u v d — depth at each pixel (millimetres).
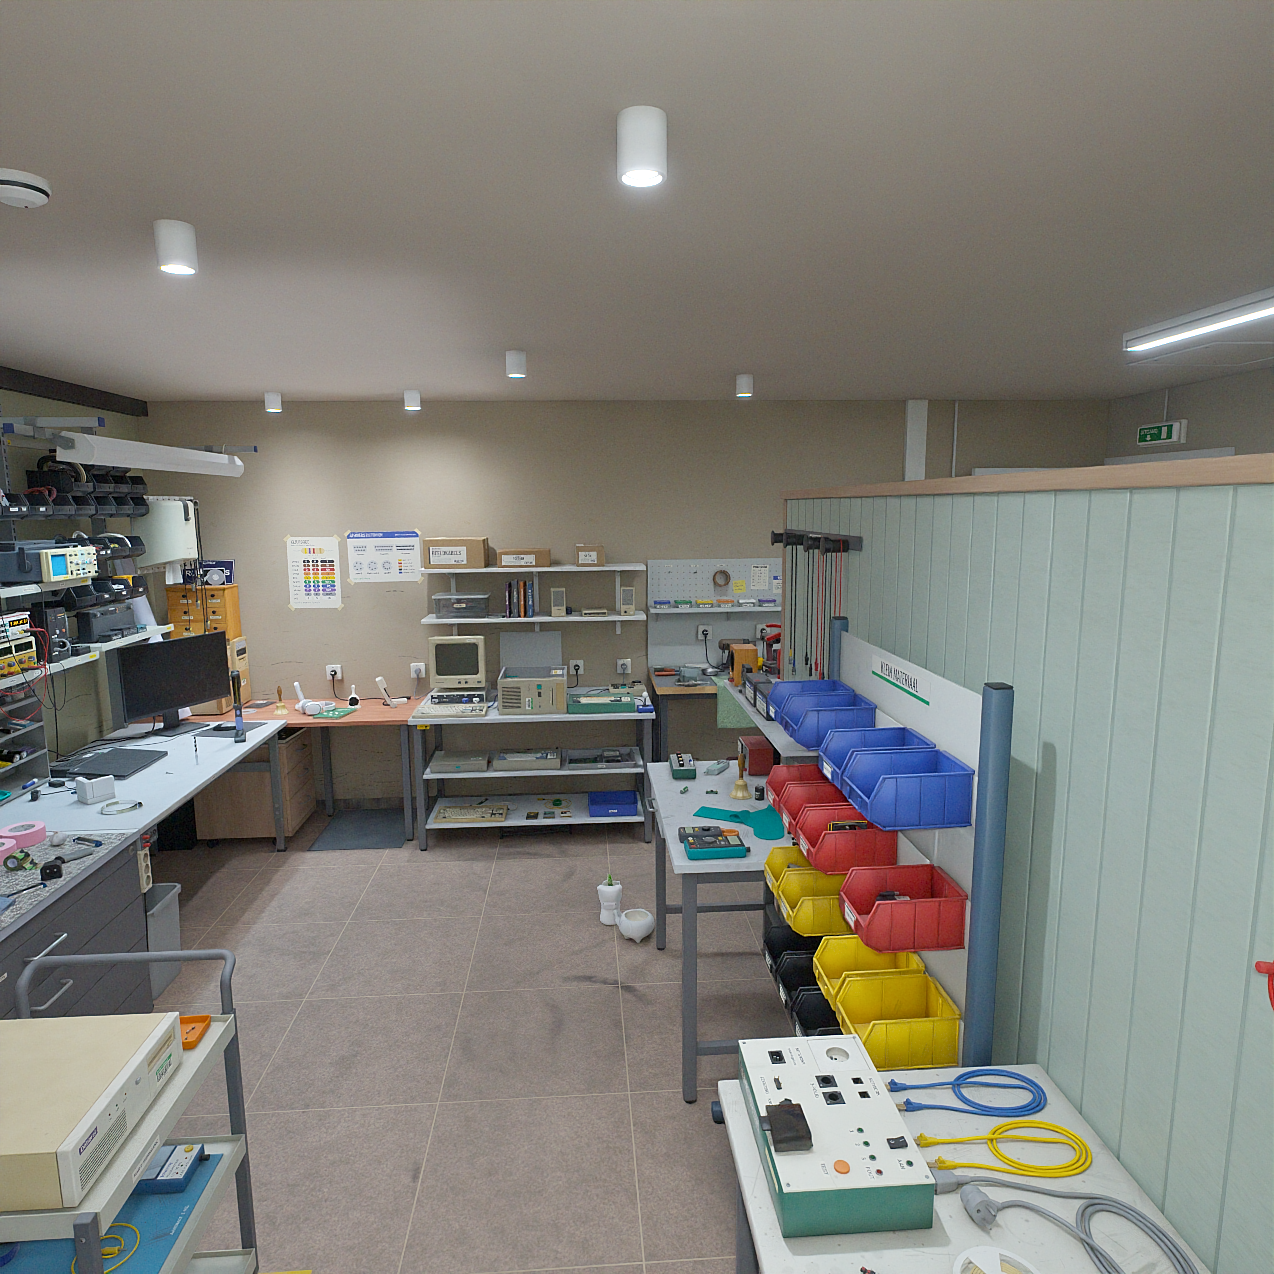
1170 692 1146
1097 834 1316
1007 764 1434
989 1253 1096
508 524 4950
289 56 1135
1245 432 4046
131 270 2141
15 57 1131
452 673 4708
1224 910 1058
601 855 4423
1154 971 1189
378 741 5098
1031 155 1484
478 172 1535
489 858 4399
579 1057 2805
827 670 2740
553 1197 2238
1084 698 1343
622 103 1277
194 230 1815
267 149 1428
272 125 1339
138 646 4001
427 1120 2523
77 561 3377
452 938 3587
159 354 3300
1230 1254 1058
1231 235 1944
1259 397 3959
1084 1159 1262
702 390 4491
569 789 5223
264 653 4973
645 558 5033
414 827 4836
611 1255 2063
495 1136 2457
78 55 1128
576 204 1703
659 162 1306
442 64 1160
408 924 3711
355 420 4804
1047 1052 1472
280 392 4409
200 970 3357
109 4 1015
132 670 3979
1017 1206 1185
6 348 3148
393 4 1020
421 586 4972
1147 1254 1107
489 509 4930
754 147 1439
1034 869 1503
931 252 2053
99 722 4300
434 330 2902
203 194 1629
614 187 1614
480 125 1346
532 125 1348
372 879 4164
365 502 4878
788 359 3554
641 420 4908
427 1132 2475
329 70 1173
